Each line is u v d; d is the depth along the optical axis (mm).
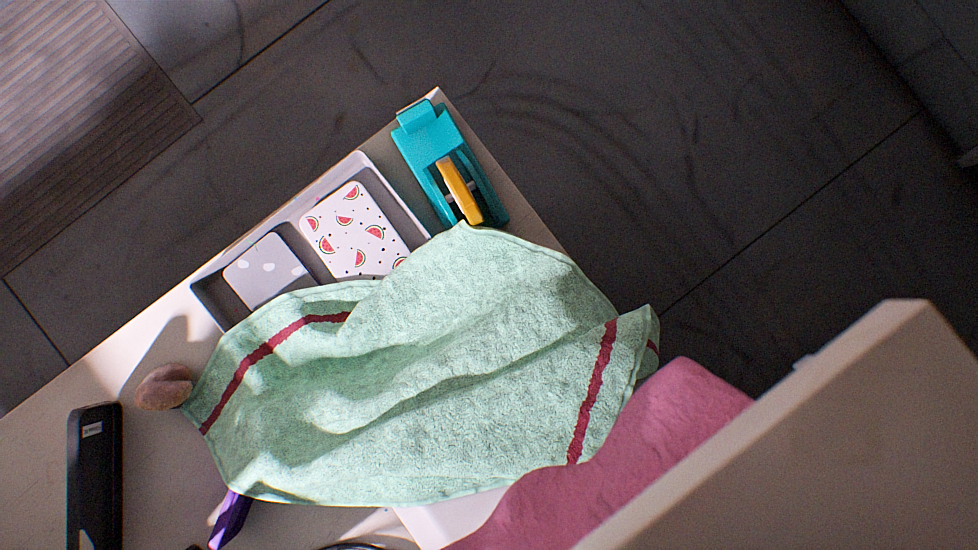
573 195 1726
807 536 156
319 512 758
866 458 156
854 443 157
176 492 758
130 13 1733
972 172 1733
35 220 1712
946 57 1573
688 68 1738
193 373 762
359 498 677
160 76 1725
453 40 1736
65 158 1716
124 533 756
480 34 1737
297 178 1722
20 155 1715
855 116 1736
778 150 1733
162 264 1713
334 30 1735
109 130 1720
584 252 1721
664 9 1742
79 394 760
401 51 1734
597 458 283
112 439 755
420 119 723
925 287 1724
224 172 1722
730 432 168
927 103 1719
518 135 1729
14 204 1713
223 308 761
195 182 1720
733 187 1729
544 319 660
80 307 1709
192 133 1724
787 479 156
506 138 1729
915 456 157
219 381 752
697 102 1735
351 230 752
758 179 1730
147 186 1719
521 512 270
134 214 1717
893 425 157
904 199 1731
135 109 1722
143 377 761
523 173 1727
